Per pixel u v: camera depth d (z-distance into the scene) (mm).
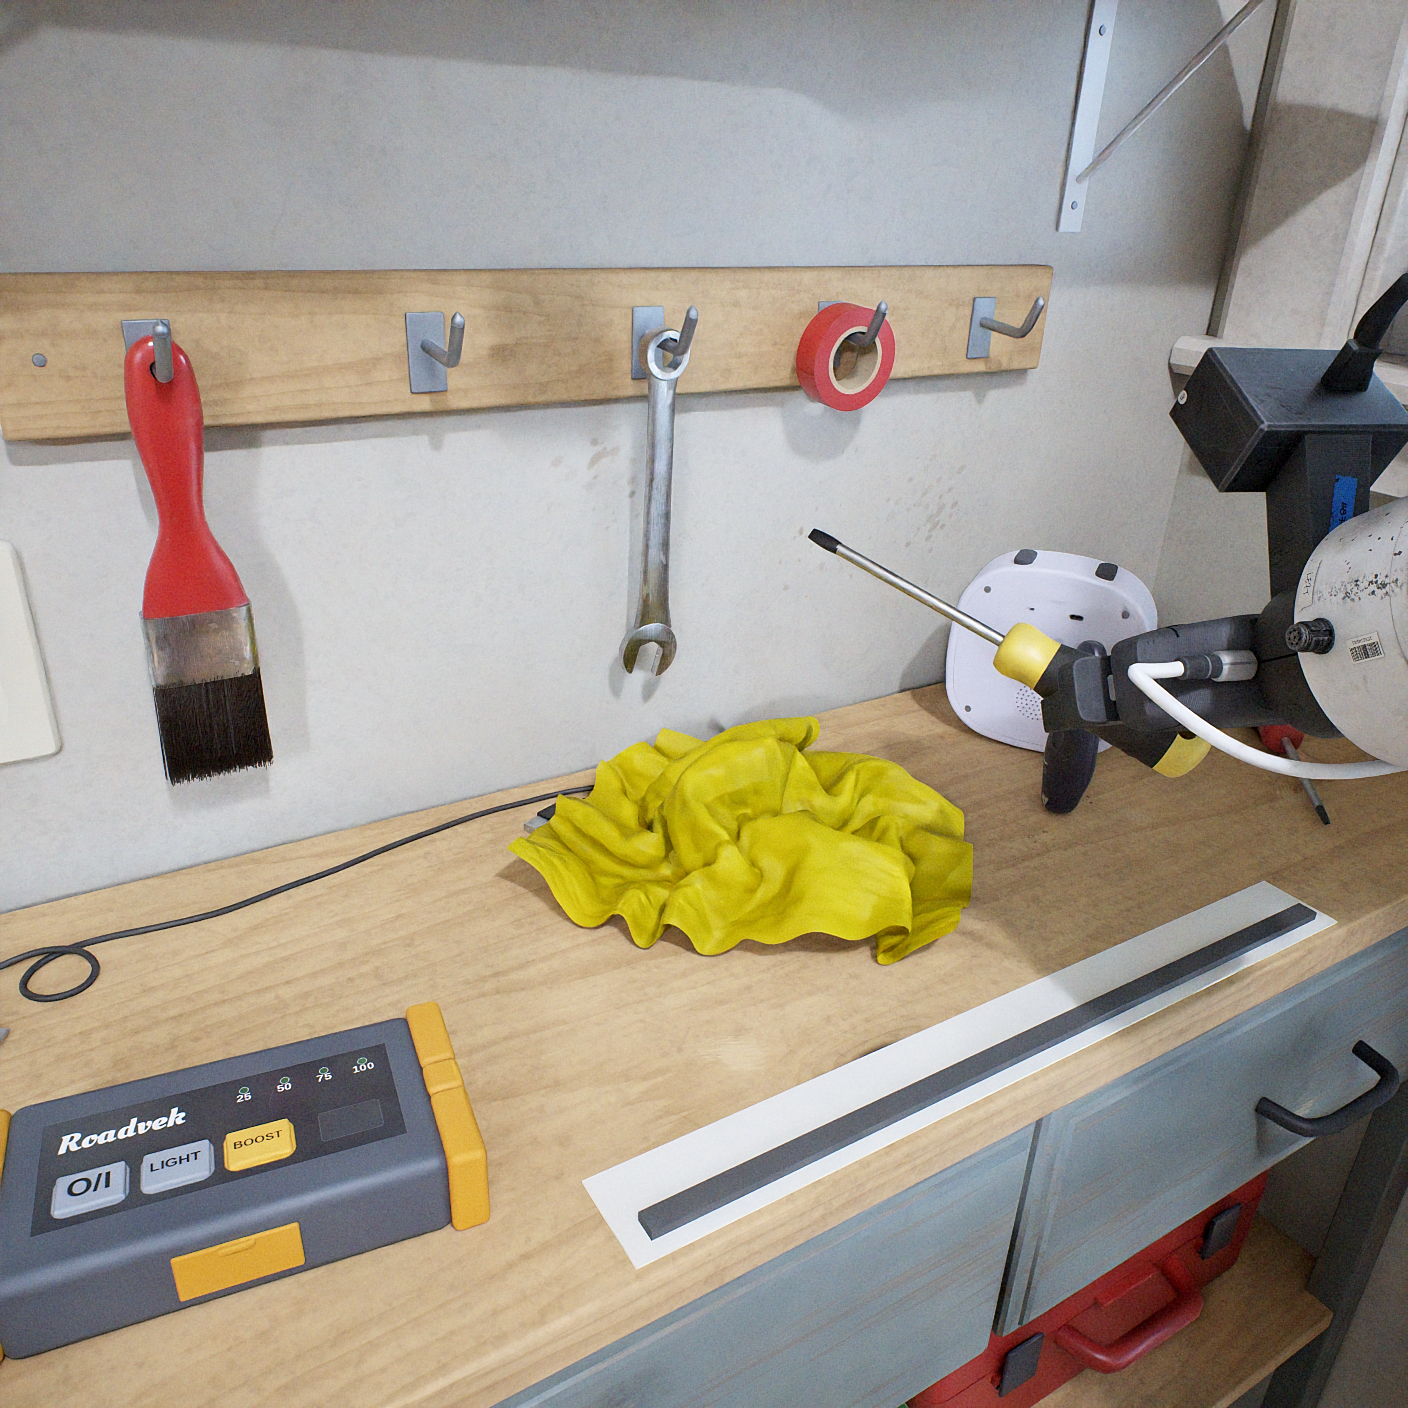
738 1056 502
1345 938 610
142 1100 419
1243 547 936
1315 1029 640
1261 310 865
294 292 541
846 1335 491
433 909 593
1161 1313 829
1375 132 778
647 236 642
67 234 500
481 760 717
